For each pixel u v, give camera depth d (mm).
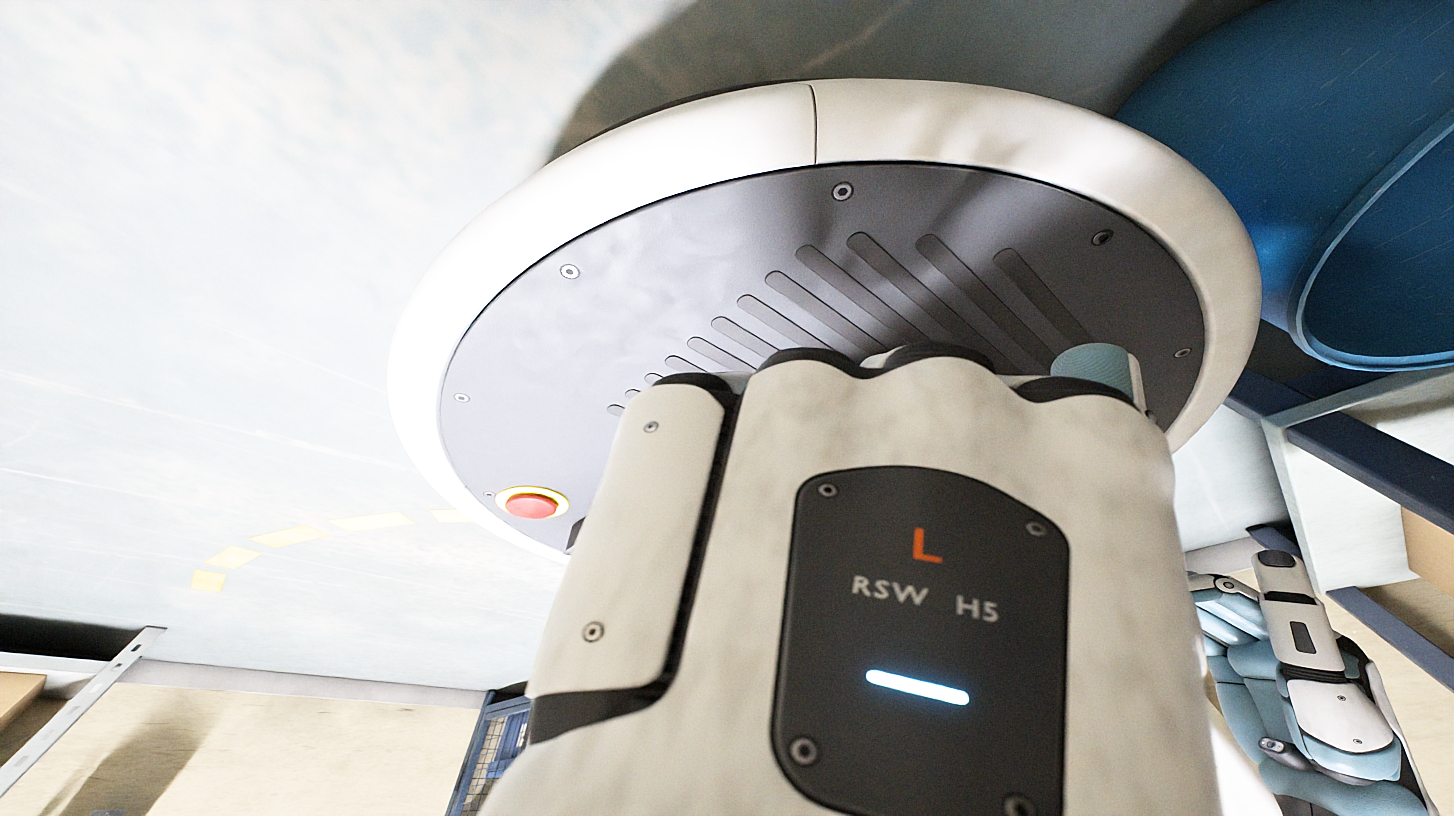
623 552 54
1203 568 1009
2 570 870
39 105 329
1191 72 309
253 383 539
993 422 62
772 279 204
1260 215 255
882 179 174
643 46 318
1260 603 212
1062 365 109
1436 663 717
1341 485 534
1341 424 417
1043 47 328
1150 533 52
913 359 72
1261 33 279
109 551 832
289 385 543
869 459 59
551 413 266
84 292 441
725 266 199
